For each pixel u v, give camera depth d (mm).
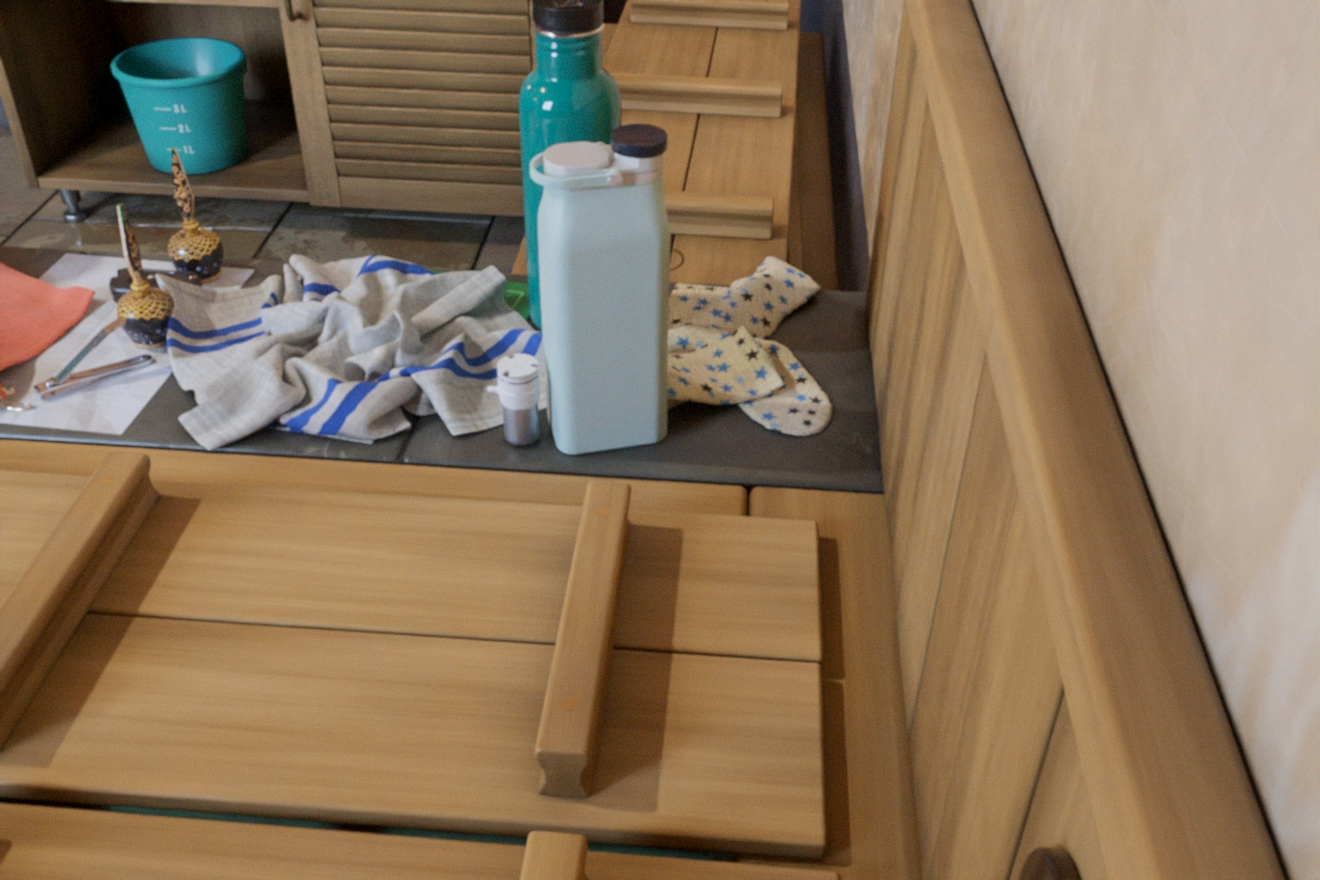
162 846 604
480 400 918
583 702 635
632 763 648
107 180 2197
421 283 1015
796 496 845
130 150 2298
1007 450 477
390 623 725
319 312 970
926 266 721
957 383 590
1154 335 352
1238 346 293
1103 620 304
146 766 642
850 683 712
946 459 607
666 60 1603
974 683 509
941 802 569
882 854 623
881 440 875
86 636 713
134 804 634
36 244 2197
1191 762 270
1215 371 306
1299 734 251
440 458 873
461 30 1970
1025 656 427
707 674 698
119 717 667
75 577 712
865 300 1053
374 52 1991
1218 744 274
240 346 942
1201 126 326
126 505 772
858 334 1010
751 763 649
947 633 580
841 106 1634
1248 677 276
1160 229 353
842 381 956
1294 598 256
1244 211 294
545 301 831
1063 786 374
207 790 630
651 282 811
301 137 2092
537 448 883
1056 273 440
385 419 901
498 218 2303
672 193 1221
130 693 680
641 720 671
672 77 1464
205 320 1005
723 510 833
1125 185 388
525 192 937
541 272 831
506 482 853
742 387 930
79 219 2266
